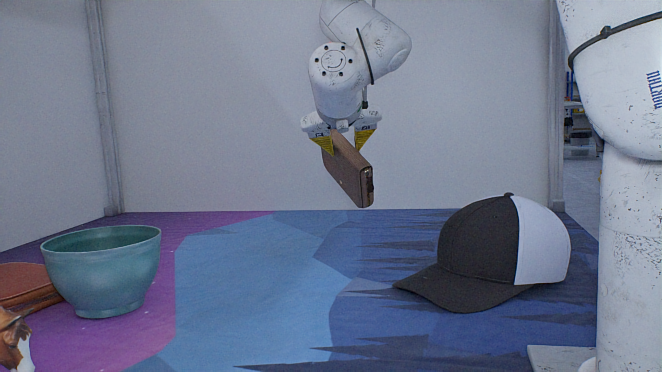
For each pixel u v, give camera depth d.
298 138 1.411
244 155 1.450
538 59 1.260
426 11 1.294
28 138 1.234
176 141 1.484
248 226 1.275
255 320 0.702
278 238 1.141
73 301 0.718
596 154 8.507
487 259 0.730
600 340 0.460
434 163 1.349
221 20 1.401
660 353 0.413
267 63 1.395
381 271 0.879
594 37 0.340
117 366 0.593
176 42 1.436
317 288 0.813
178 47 1.438
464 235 0.751
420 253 0.971
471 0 1.269
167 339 0.657
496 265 0.726
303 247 1.056
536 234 0.731
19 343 0.356
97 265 0.691
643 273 0.411
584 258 0.890
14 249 1.169
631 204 0.414
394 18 1.311
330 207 1.424
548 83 1.264
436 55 1.306
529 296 0.735
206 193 1.491
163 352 0.621
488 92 1.295
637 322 0.420
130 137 1.511
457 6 1.277
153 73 1.465
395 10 1.308
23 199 1.215
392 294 0.770
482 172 1.329
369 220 1.270
